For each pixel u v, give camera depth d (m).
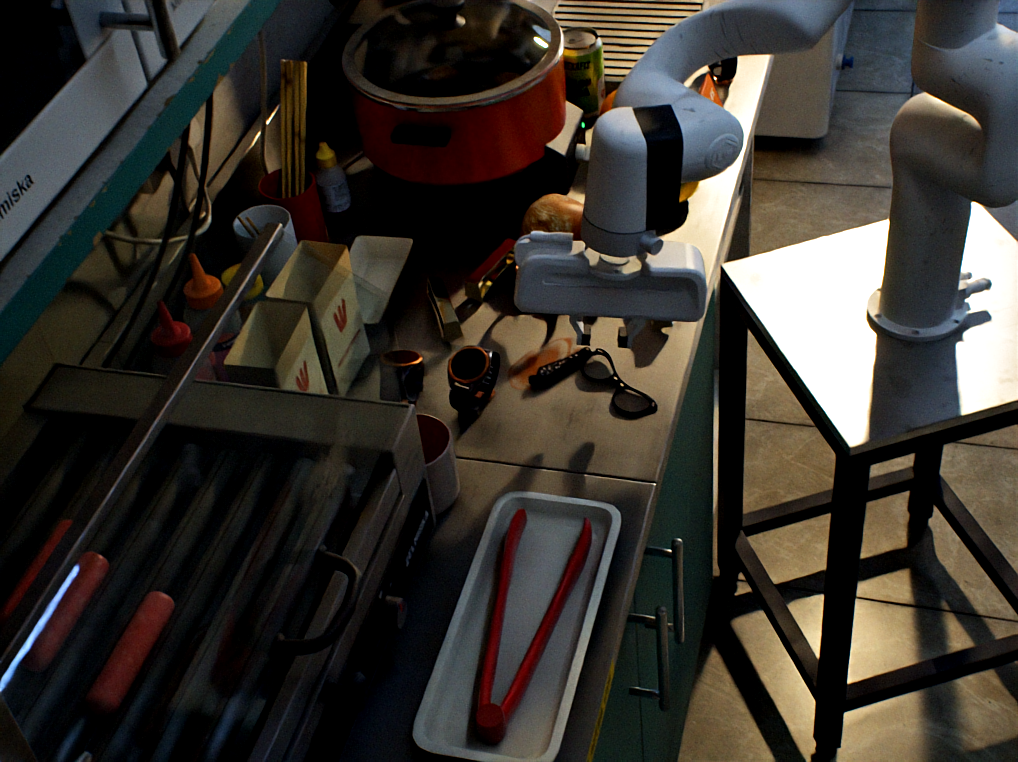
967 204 1.757
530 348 1.627
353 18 2.028
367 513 1.241
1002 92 1.557
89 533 0.959
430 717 1.252
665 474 1.655
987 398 1.770
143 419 1.031
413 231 1.814
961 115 1.666
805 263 1.997
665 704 1.557
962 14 1.564
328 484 1.144
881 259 1.988
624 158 1.353
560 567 1.382
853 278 1.963
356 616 1.211
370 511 1.242
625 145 1.347
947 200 1.743
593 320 1.654
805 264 1.995
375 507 1.245
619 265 1.458
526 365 1.605
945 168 1.669
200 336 1.096
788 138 3.408
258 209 1.709
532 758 1.228
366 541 1.225
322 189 1.804
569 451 1.499
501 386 1.584
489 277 1.704
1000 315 1.881
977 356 1.827
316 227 1.759
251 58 1.830
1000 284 1.926
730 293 2.008
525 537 1.415
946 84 1.604
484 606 1.354
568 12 2.154
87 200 0.867
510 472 1.484
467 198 1.777
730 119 1.391
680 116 1.387
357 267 1.753
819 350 1.862
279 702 1.103
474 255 1.766
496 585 1.373
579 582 1.367
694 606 2.103
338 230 1.830
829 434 1.785
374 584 1.246
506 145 1.727
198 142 1.718
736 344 2.080
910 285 1.819
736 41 1.454
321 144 1.776
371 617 1.255
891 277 1.836
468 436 1.529
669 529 1.742
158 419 1.032
